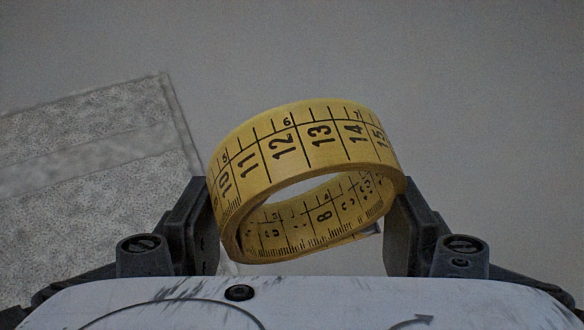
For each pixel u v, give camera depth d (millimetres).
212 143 362
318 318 77
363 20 451
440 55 424
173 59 415
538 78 410
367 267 305
